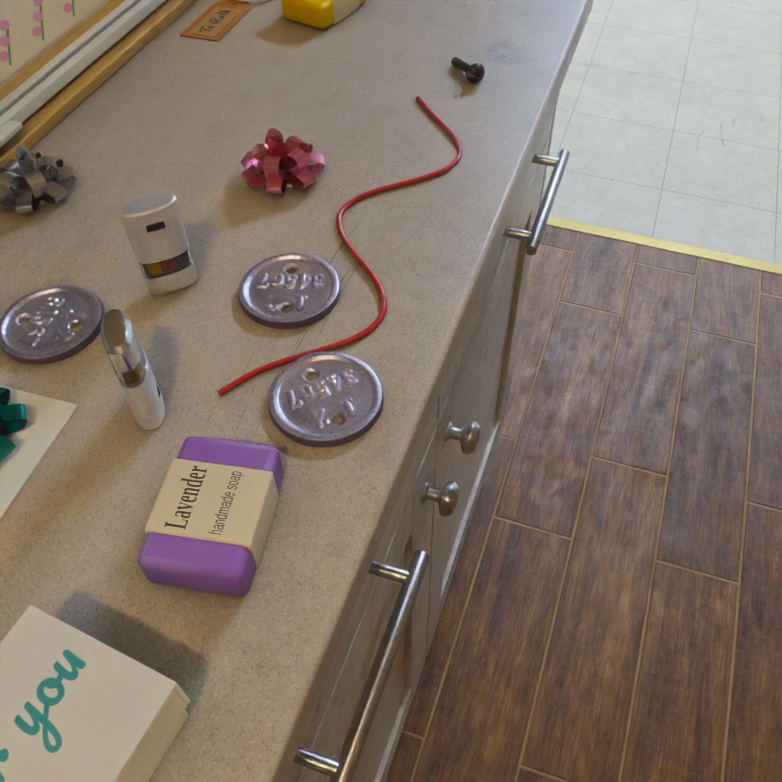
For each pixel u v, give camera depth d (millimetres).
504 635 1297
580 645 1283
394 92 684
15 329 500
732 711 1210
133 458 439
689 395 1617
